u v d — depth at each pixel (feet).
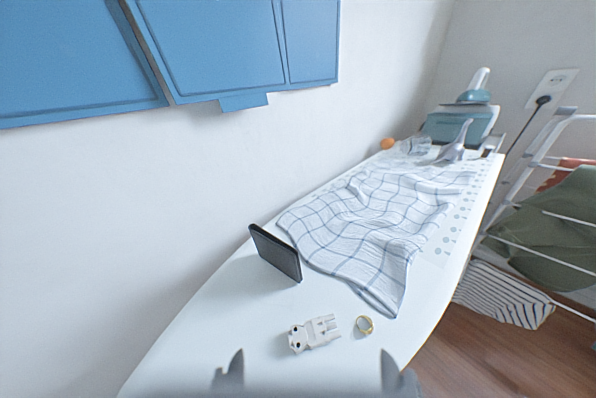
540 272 2.257
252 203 1.472
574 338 2.561
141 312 1.195
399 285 0.831
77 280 0.898
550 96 2.216
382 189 1.580
